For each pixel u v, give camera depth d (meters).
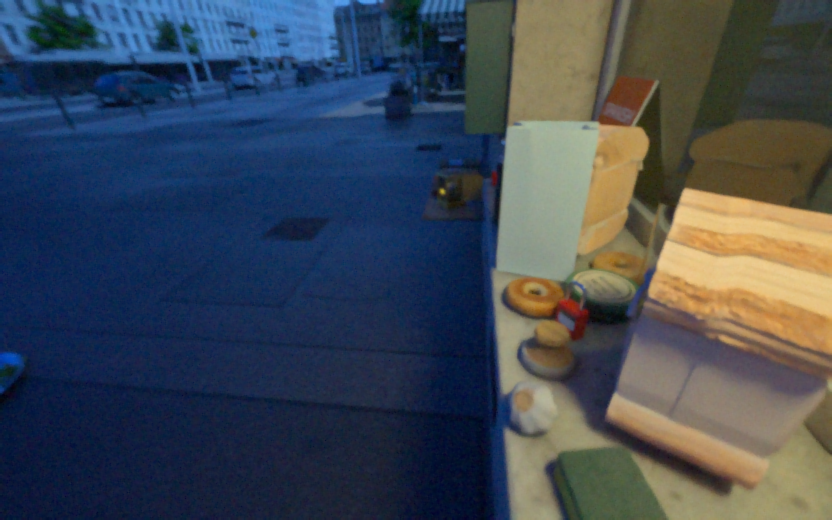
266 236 2.795
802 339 0.210
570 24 0.900
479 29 0.971
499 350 0.468
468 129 1.107
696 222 0.268
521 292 0.528
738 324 0.228
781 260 0.230
